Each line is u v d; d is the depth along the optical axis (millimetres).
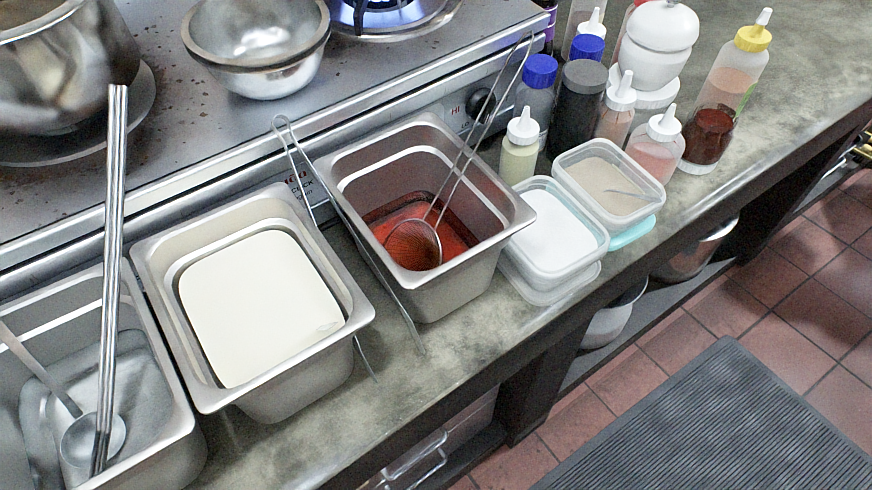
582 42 811
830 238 1789
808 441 1400
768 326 1598
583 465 1361
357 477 659
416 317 691
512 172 826
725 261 1636
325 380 616
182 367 511
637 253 787
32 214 557
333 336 530
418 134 729
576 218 757
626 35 848
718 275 1669
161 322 539
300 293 616
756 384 1487
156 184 583
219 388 548
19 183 582
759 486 1335
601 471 1353
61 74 539
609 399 1464
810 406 1456
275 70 595
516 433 1288
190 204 621
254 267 637
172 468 539
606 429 1414
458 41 741
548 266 706
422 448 1100
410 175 771
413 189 793
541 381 1073
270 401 572
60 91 547
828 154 1343
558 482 1335
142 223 600
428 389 665
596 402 1459
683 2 1181
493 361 689
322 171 662
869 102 1006
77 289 575
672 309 1580
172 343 525
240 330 588
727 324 1601
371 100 681
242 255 647
